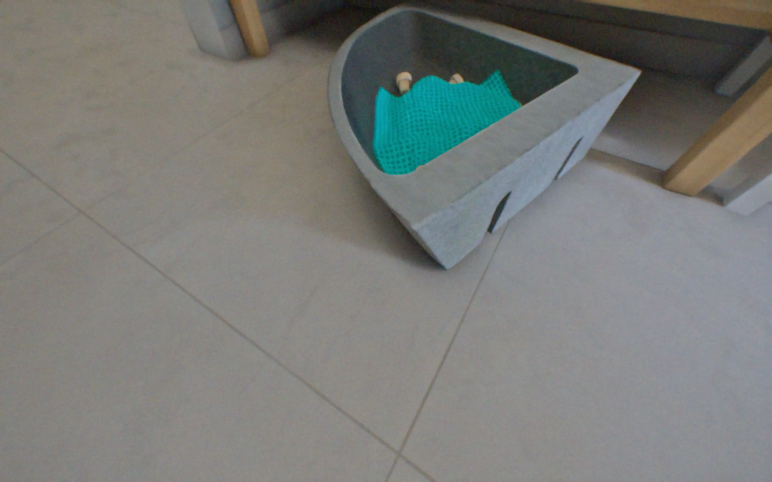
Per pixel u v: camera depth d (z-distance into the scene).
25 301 0.380
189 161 0.540
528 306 0.368
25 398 0.314
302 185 0.500
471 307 0.368
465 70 0.554
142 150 0.561
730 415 0.297
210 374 0.326
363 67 0.503
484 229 0.388
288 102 0.655
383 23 0.545
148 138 0.583
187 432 0.295
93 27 0.931
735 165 0.515
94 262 0.414
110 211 0.470
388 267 0.403
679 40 0.671
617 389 0.312
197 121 0.616
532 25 0.794
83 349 0.344
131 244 0.432
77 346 0.346
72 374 0.328
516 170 0.317
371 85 0.528
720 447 0.282
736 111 0.388
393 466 0.277
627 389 0.312
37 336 0.353
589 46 0.761
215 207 0.473
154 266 0.410
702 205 0.462
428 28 0.572
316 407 0.306
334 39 0.852
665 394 0.309
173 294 0.384
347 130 0.326
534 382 0.317
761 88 0.361
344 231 0.441
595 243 0.422
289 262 0.410
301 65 0.759
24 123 0.620
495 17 0.826
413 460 0.279
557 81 0.446
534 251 0.415
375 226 0.445
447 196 0.262
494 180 0.291
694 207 0.459
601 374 0.321
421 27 0.583
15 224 0.457
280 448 0.286
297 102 0.654
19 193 0.497
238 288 0.387
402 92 0.565
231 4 0.707
